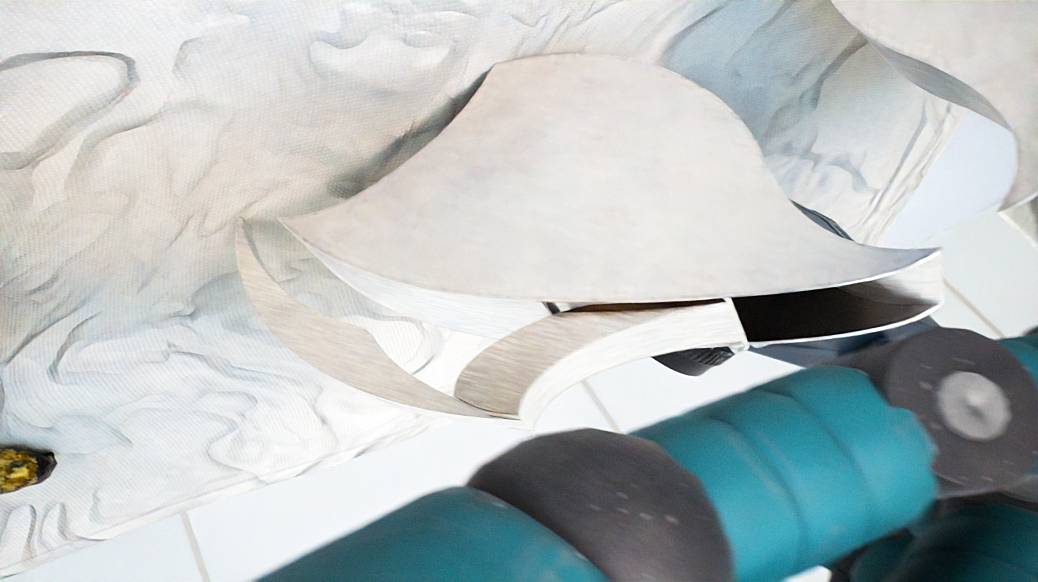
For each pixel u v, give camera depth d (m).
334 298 0.332
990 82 0.221
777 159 0.359
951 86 0.237
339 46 0.257
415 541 0.077
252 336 0.332
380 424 0.402
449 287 0.245
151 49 0.239
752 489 0.087
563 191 0.250
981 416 0.098
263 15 0.242
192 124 0.259
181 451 0.368
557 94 0.267
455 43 0.269
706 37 0.300
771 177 0.236
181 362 0.330
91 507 0.375
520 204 0.252
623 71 0.265
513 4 0.266
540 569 0.075
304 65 0.257
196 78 0.249
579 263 0.238
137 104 0.249
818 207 0.392
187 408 0.350
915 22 0.234
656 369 0.581
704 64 0.309
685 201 0.239
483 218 0.253
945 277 0.615
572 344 0.234
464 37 0.268
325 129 0.276
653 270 0.232
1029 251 0.625
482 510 0.080
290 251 0.308
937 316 0.597
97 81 0.241
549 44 0.281
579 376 0.243
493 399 0.235
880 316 0.239
